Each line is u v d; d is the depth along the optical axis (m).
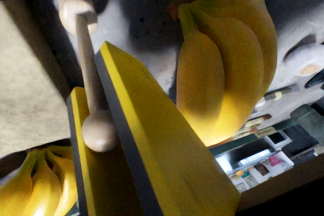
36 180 0.162
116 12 0.114
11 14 0.069
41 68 0.089
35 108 0.107
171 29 0.140
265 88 0.142
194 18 0.111
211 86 0.094
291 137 2.738
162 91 0.058
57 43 0.115
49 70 0.098
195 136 0.051
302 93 0.426
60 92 0.108
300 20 0.196
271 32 0.109
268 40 0.111
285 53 0.241
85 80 0.055
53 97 0.106
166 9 0.122
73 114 0.053
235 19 0.099
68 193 0.190
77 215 1.724
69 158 0.203
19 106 0.101
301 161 2.939
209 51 0.091
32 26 0.090
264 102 0.319
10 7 0.070
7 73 0.084
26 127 0.117
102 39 0.125
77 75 0.140
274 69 0.129
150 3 0.118
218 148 0.499
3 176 0.213
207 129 0.116
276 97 0.326
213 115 0.107
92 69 0.057
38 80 0.093
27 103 0.102
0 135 0.113
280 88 0.341
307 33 0.223
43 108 0.109
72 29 0.090
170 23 0.136
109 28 0.121
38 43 0.092
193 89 0.097
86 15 0.087
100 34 0.121
